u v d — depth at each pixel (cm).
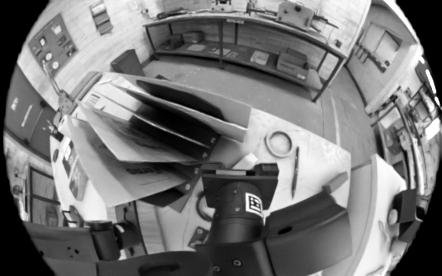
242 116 24.2
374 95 116.7
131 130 22.8
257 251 5.4
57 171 23.3
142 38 157.5
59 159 26.7
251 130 32.8
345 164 26.5
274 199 24.4
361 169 22.3
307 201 7.8
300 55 134.1
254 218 10.4
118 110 38.3
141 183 13.4
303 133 32.1
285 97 146.8
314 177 25.9
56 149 27.6
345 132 120.9
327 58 127.3
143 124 33.8
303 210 7.1
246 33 163.9
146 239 18.3
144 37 160.0
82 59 76.1
